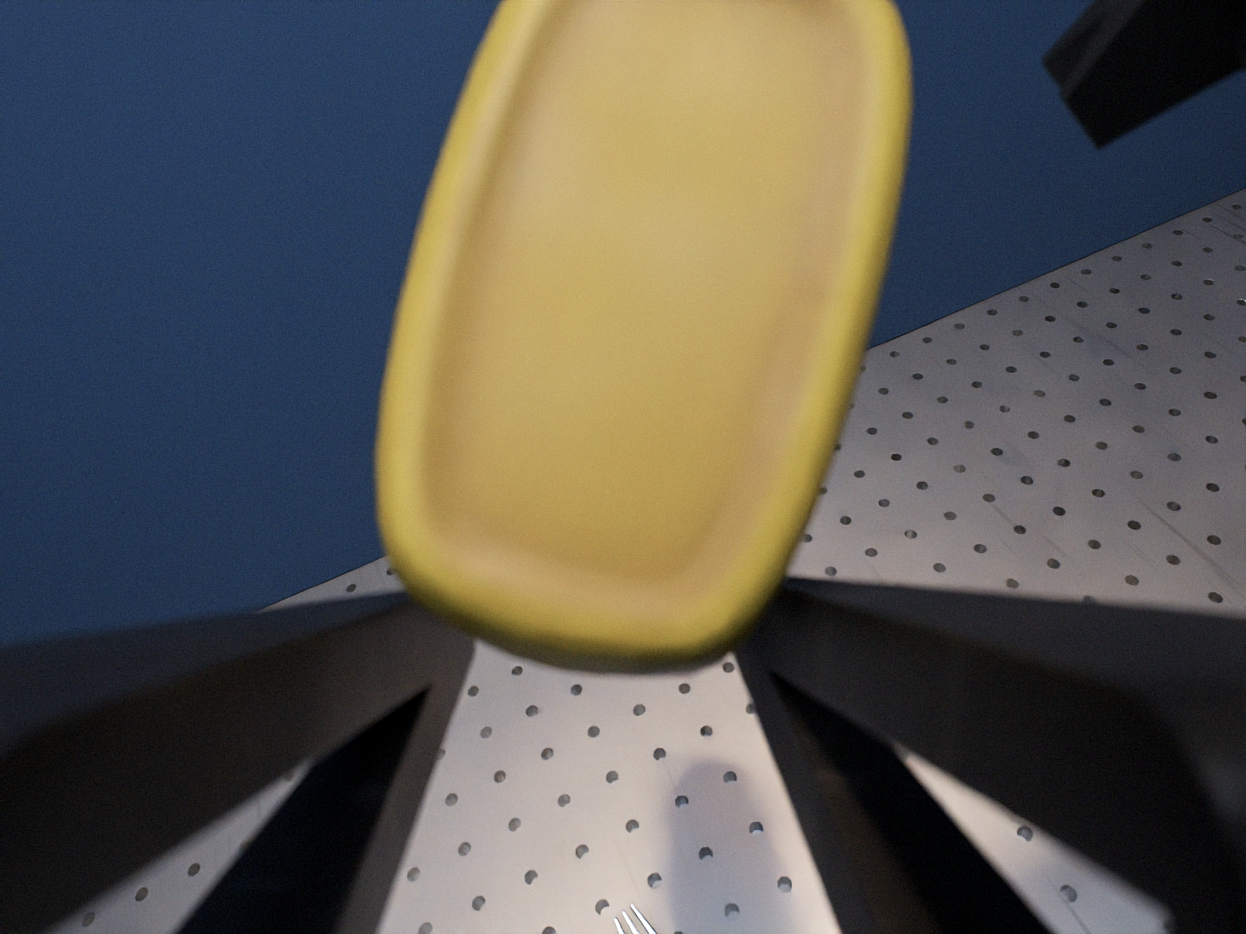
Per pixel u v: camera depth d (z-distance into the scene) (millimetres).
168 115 316
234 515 451
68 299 345
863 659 66
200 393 396
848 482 494
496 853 388
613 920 362
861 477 502
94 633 61
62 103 301
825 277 70
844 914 74
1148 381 506
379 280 393
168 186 332
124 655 53
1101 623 53
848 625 69
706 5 72
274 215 355
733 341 71
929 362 546
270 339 391
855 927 71
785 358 71
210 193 339
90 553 432
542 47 71
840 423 72
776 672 90
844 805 77
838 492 490
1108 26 103
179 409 397
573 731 421
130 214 333
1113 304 552
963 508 468
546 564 70
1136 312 544
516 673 455
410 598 87
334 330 401
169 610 477
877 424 519
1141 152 538
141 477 413
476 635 75
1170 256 573
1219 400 488
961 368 538
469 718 435
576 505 70
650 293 71
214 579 475
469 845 397
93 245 336
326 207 361
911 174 475
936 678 54
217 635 61
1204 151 561
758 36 72
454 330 71
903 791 78
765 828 376
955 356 546
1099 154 524
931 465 492
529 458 70
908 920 67
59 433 382
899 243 508
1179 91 107
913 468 492
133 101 309
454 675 100
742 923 353
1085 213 556
